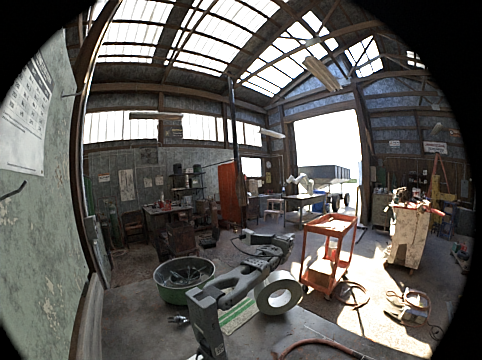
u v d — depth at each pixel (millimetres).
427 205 970
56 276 235
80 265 418
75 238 429
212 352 210
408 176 3632
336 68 3115
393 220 2037
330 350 265
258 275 269
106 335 328
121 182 3510
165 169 4149
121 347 300
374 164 4443
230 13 1778
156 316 454
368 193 3493
